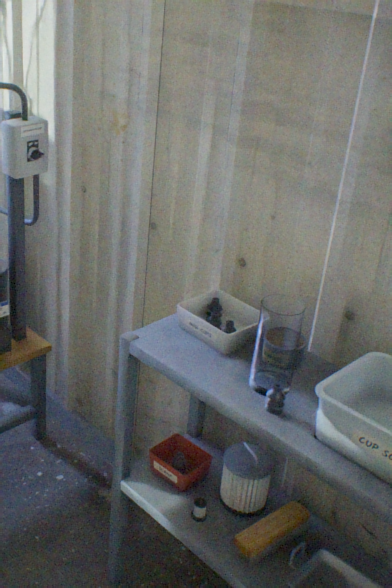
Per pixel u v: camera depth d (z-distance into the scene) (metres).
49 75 1.646
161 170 1.438
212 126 1.302
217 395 1.110
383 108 1.035
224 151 1.296
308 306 1.241
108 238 1.636
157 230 1.496
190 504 1.334
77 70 1.545
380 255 1.104
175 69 1.336
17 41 1.693
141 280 1.572
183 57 1.308
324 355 1.226
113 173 1.559
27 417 1.872
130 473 1.405
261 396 1.109
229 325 1.214
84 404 1.914
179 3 1.286
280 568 1.208
